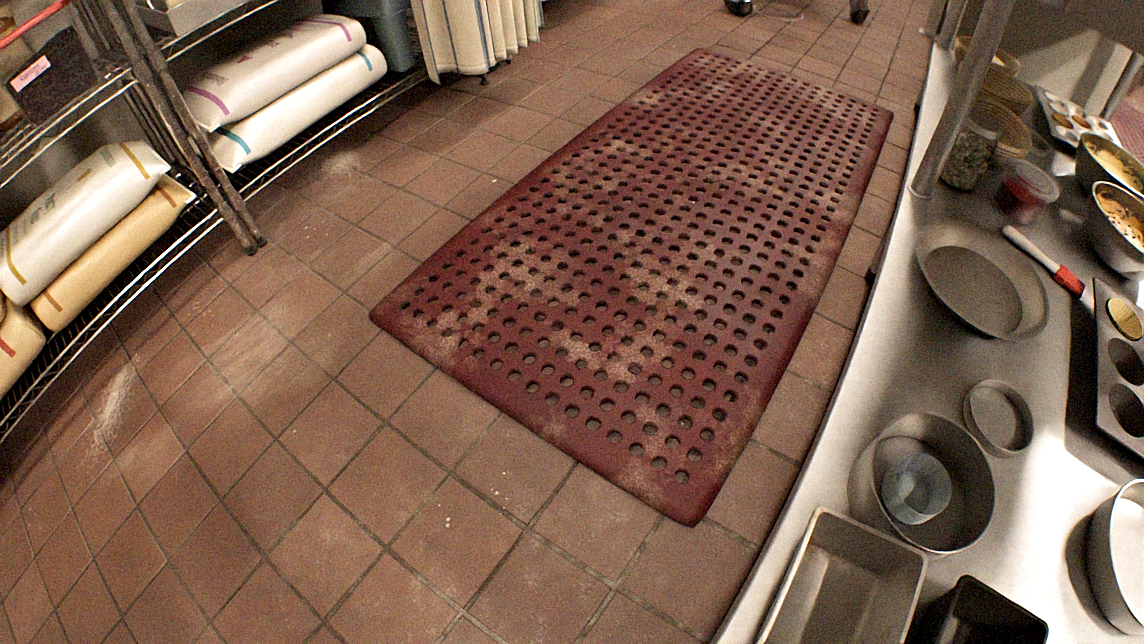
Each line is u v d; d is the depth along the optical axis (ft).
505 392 2.815
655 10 6.371
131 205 2.752
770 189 3.735
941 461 1.599
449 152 4.351
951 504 1.496
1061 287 2.049
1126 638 1.032
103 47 2.757
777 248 3.348
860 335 1.967
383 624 2.106
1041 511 1.412
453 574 2.254
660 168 3.938
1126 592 1.131
